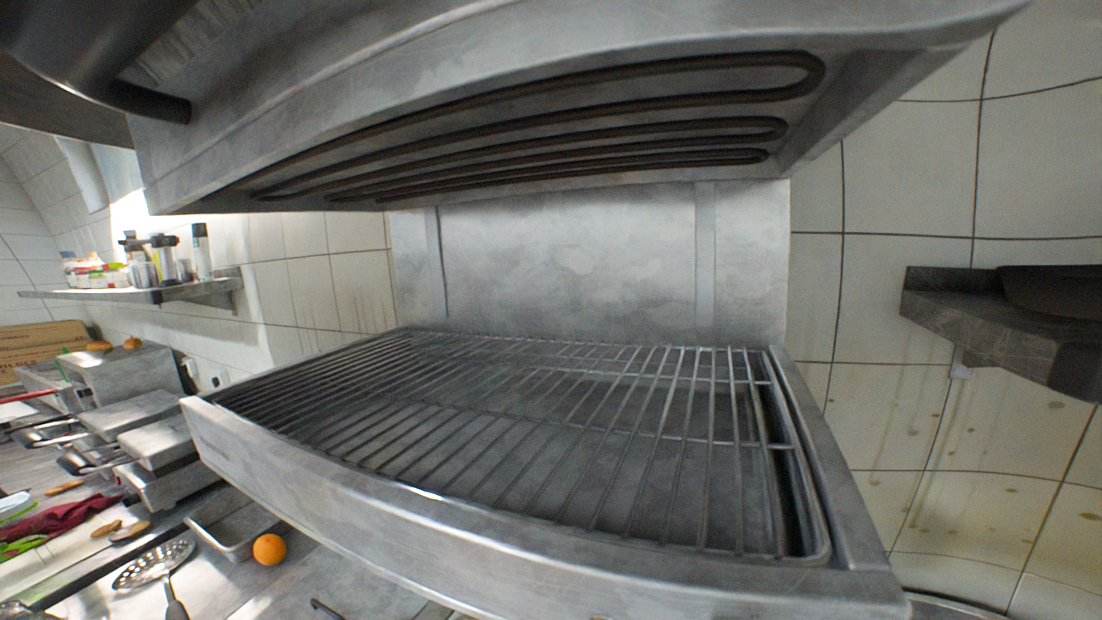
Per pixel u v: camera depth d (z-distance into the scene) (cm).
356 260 77.7
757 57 12.7
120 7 11.2
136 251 101.6
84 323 217.7
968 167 37.2
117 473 80.3
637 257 47.6
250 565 63.5
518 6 11.2
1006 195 36.1
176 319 134.5
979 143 36.0
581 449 35.8
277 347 98.4
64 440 81.2
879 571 11.7
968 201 38.1
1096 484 39.0
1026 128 33.9
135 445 77.5
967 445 43.8
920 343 44.6
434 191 49.0
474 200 52.7
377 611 57.2
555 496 28.9
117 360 109.0
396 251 61.2
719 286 44.9
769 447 23.6
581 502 28.0
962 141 36.7
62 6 11.7
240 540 70.1
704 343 47.0
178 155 22.4
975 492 44.3
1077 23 31.3
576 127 28.7
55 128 57.9
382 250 74.3
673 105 18.9
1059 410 38.5
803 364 51.5
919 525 48.6
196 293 84.7
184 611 51.4
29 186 192.4
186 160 22.1
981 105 35.0
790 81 18.2
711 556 14.9
